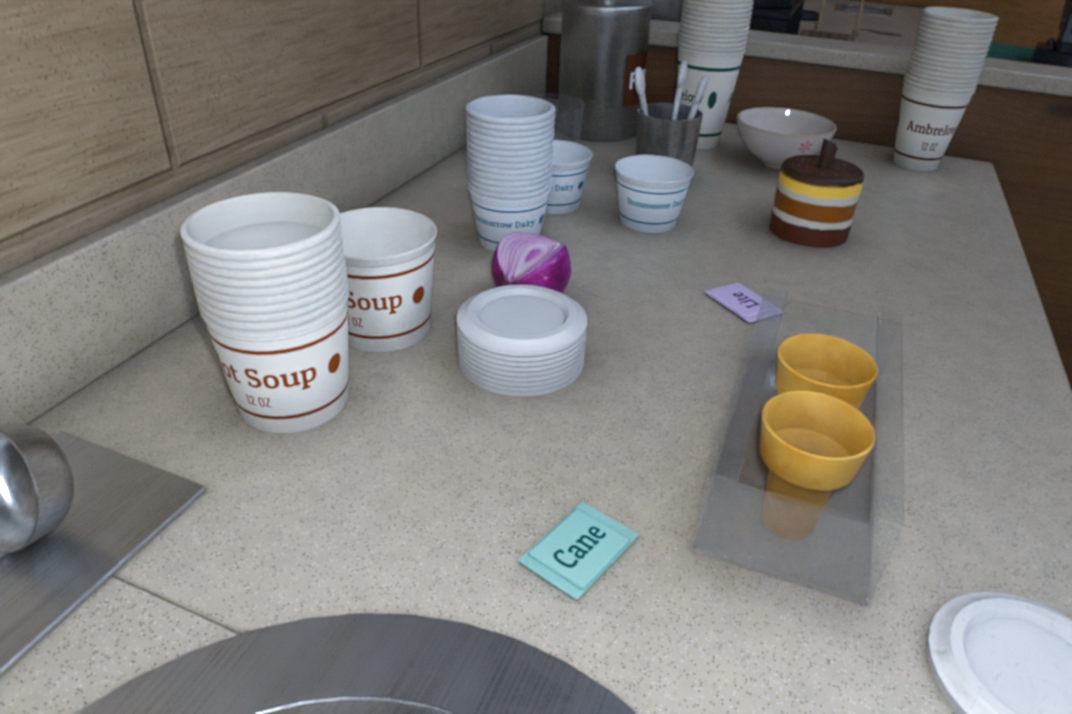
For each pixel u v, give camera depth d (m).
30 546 0.416
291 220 0.512
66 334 0.522
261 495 0.462
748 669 0.370
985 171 1.022
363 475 0.480
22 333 0.490
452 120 0.982
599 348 0.613
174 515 0.441
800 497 0.416
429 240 0.609
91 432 0.506
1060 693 0.353
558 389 0.564
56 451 0.403
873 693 0.360
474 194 0.728
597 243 0.783
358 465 0.487
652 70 1.204
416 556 0.425
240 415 0.527
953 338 0.643
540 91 1.243
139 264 0.567
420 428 0.521
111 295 0.550
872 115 1.111
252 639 0.372
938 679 0.363
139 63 0.546
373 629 0.379
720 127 1.047
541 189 0.724
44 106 0.487
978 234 0.836
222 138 0.642
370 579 0.410
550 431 0.522
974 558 0.434
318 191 0.753
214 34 0.605
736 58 0.984
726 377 0.584
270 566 0.416
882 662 0.374
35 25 0.467
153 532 0.428
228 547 0.426
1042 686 0.356
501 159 0.692
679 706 0.352
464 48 1.006
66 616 0.381
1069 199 1.063
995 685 0.356
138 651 0.367
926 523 0.457
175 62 0.576
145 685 0.348
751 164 1.010
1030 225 1.101
